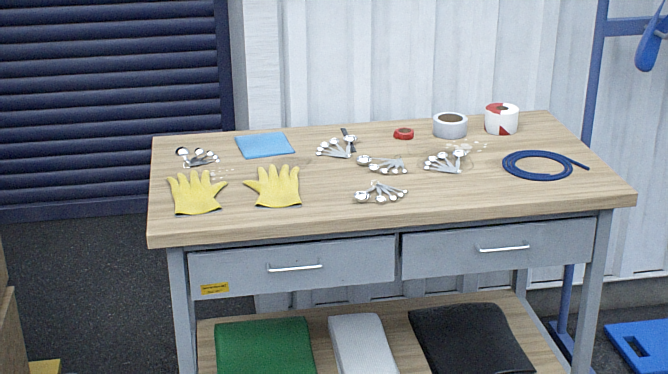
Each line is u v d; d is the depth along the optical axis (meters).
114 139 3.850
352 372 2.532
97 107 3.779
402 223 2.137
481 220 2.224
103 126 3.815
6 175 3.848
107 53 3.680
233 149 2.492
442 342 2.684
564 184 2.263
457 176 2.313
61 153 3.838
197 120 3.875
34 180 3.867
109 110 3.788
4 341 2.369
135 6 3.615
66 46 3.638
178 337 2.219
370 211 2.134
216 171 2.355
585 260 2.315
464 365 2.586
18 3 3.531
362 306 2.896
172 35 3.704
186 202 2.171
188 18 3.680
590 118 2.691
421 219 2.141
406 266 2.229
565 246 2.285
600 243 2.312
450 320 2.737
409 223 2.140
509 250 2.214
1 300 2.395
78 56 3.671
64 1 3.558
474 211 2.156
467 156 2.433
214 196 2.217
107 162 3.888
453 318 2.741
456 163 2.362
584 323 2.422
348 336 2.656
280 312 2.868
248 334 2.661
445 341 2.686
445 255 2.234
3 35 3.574
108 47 3.666
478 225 2.449
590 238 2.287
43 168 3.852
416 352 2.665
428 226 2.206
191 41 3.715
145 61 3.719
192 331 2.806
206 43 3.729
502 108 2.602
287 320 2.737
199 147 2.507
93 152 3.867
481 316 2.736
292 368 2.545
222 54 3.736
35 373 2.727
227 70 3.770
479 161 2.401
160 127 3.858
